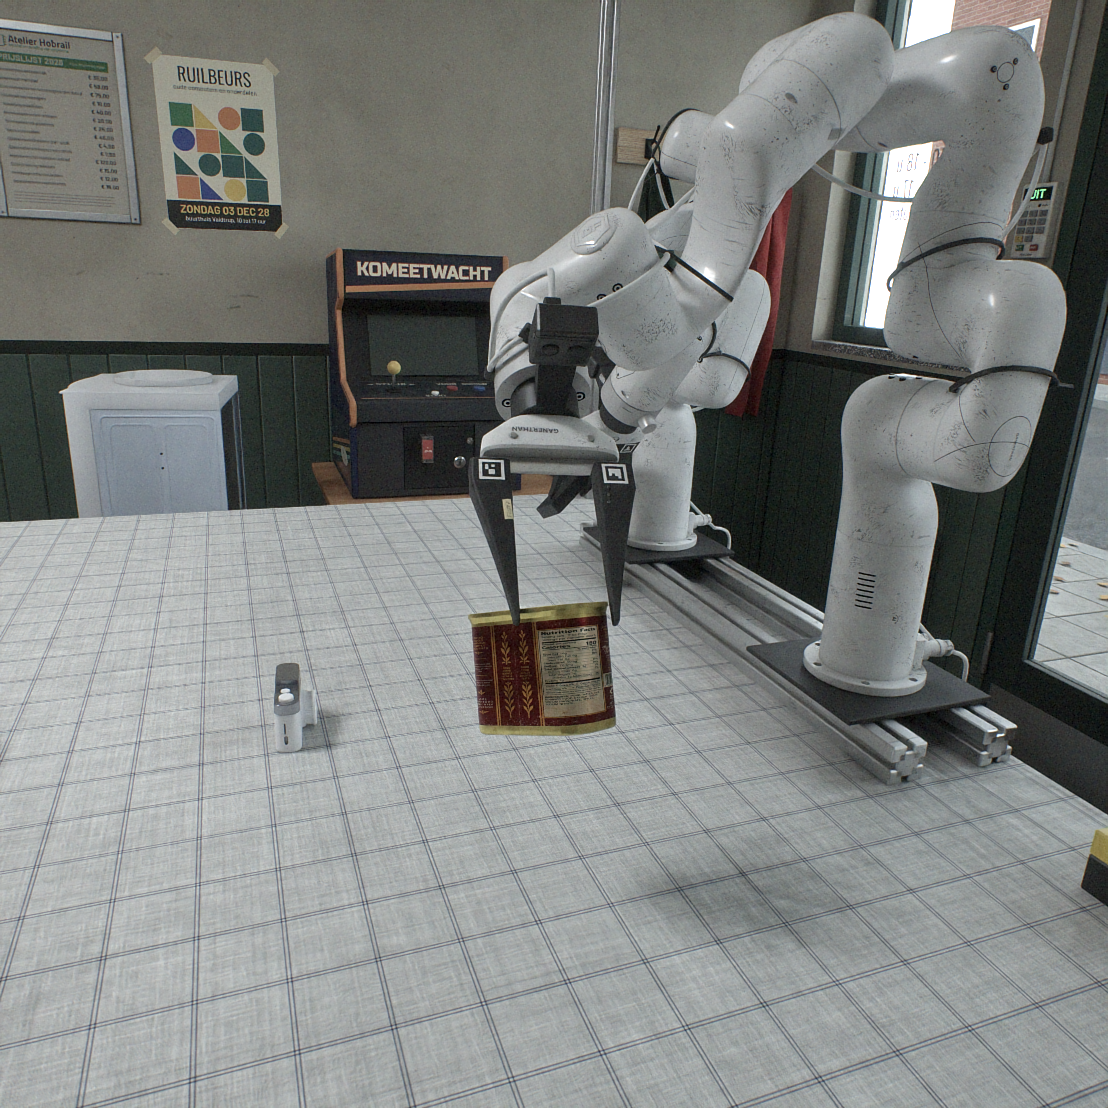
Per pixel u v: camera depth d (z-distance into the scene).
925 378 0.813
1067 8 1.995
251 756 0.803
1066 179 2.026
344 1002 0.539
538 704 0.554
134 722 0.853
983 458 0.744
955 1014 0.550
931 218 0.779
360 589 1.229
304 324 2.527
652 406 1.003
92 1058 0.495
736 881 0.663
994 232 0.772
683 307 0.743
